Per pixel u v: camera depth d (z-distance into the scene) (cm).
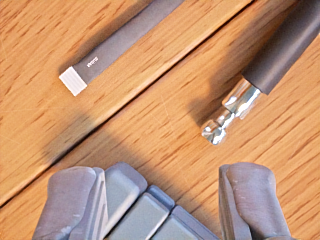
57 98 33.6
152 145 33.1
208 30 32.6
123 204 30.2
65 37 33.4
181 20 32.7
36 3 33.5
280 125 32.4
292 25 30.7
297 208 32.5
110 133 33.4
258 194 15.6
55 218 15.1
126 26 32.4
